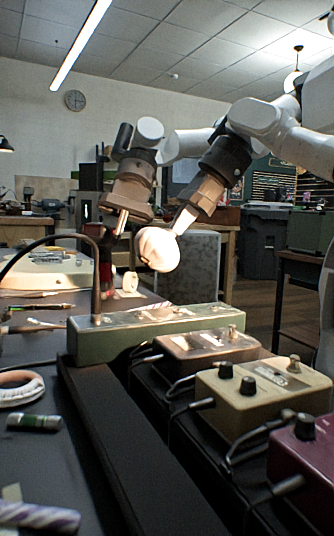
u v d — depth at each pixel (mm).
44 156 5188
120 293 967
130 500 246
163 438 367
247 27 3754
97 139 5486
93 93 5357
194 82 5450
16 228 2492
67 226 5478
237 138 709
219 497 295
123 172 806
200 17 3596
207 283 2734
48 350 575
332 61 803
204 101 6191
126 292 981
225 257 3593
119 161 866
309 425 253
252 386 310
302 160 648
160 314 515
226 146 700
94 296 464
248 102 692
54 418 371
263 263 5516
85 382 406
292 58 4461
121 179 822
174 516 234
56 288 962
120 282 1088
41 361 519
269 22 3639
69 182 5393
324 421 276
